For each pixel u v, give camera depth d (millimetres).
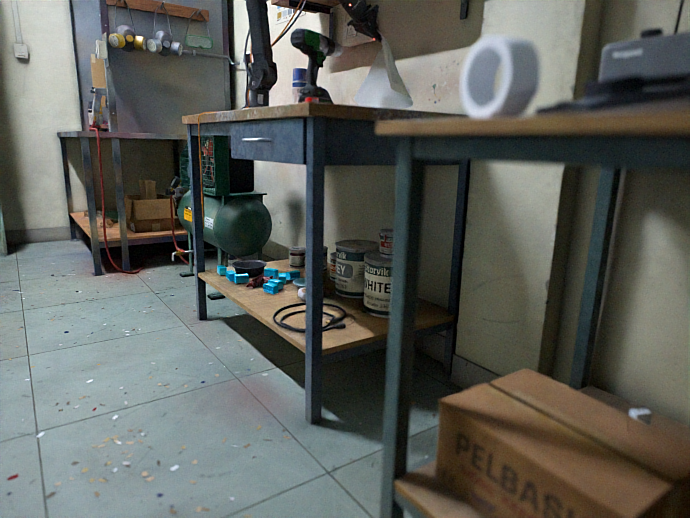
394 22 1751
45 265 2925
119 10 2529
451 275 1582
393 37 1764
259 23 1478
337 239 2228
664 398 1142
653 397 1162
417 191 775
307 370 1310
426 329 1531
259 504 1035
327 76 2142
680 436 1046
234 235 2262
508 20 1278
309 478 1120
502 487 763
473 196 1442
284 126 1246
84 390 1486
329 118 1203
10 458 1165
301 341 1353
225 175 2186
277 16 2443
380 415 1388
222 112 1558
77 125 3557
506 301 1387
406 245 786
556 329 1341
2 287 2479
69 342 1832
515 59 607
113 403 1417
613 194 1139
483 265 1441
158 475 1117
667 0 1045
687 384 1099
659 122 436
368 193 1995
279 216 2688
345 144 1246
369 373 1642
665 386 1137
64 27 3391
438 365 1715
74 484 1082
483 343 1476
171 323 2047
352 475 1133
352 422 1350
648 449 735
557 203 1223
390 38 1778
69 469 1131
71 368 1626
